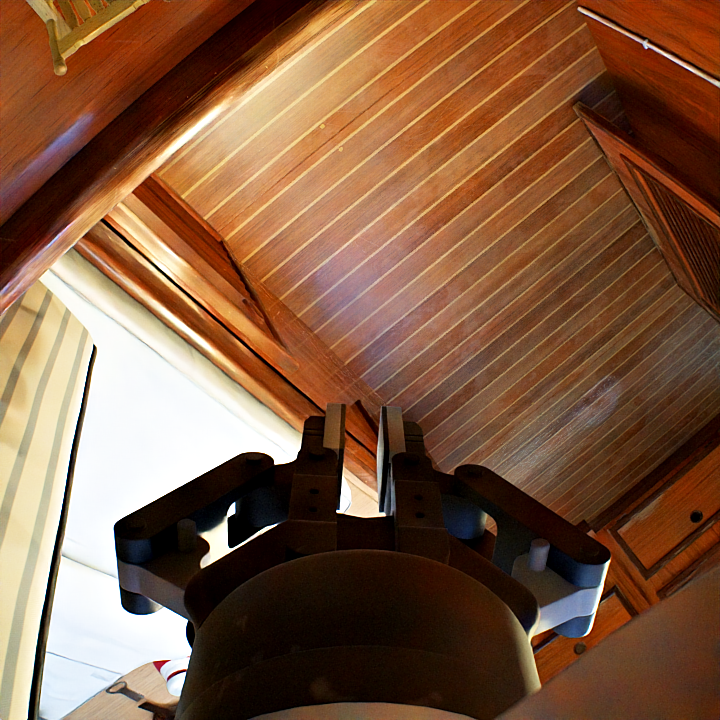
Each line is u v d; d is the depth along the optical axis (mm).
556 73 1513
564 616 203
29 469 446
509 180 1638
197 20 351
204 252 1163
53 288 728
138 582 205
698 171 1513
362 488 1289
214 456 937
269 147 1381
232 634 147
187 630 194
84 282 760
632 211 1842
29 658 335
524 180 1653
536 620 187
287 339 1346
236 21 354
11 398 481
